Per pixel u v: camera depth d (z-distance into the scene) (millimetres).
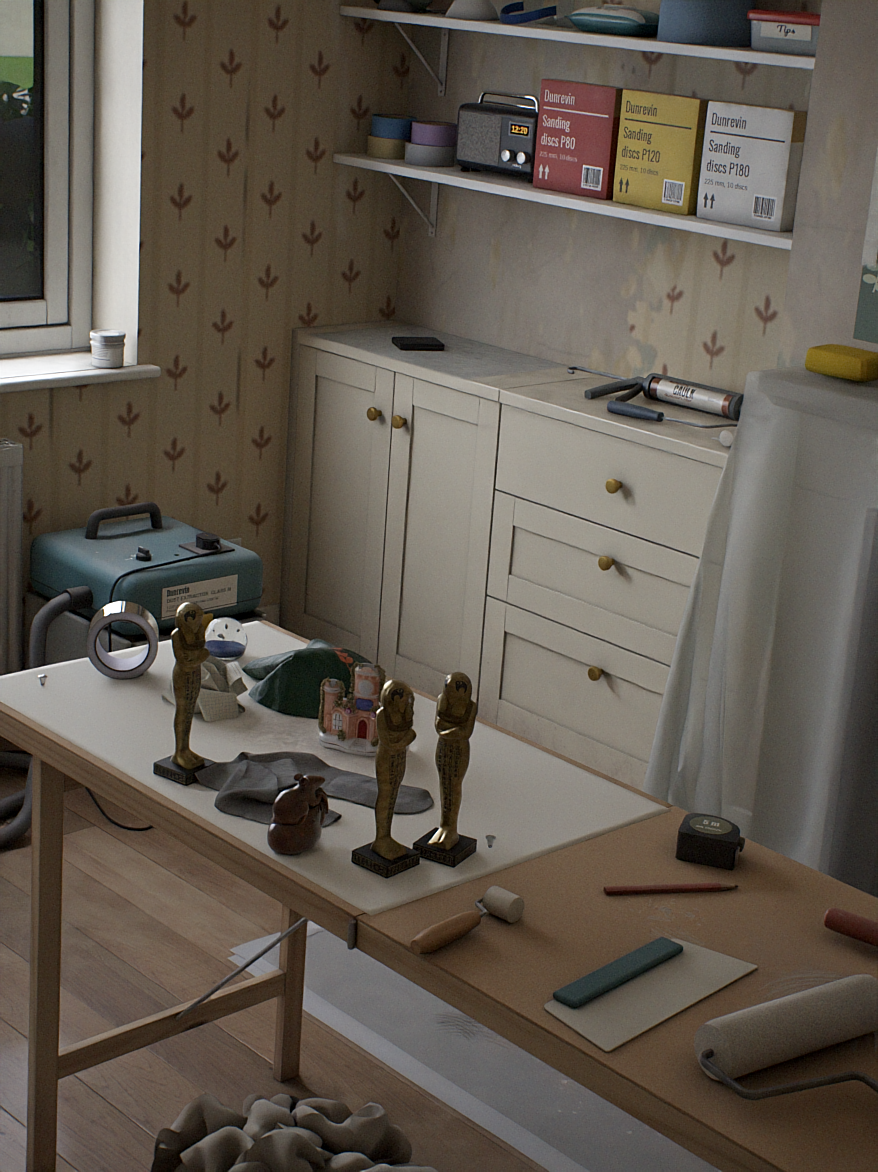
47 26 4573
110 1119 3251
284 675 2925
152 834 4258
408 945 2286
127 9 4544
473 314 5037
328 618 5115
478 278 5004
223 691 2919
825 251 3814
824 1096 2049
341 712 2807
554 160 4514
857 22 3688
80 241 4760
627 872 2508
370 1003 3645
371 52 4972
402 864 2459
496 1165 3202
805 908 2450
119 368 4686
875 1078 2090
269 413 5054
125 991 3634
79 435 4685
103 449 4741
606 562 4322
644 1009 2181
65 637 4477
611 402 4345
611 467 4309
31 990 2985
